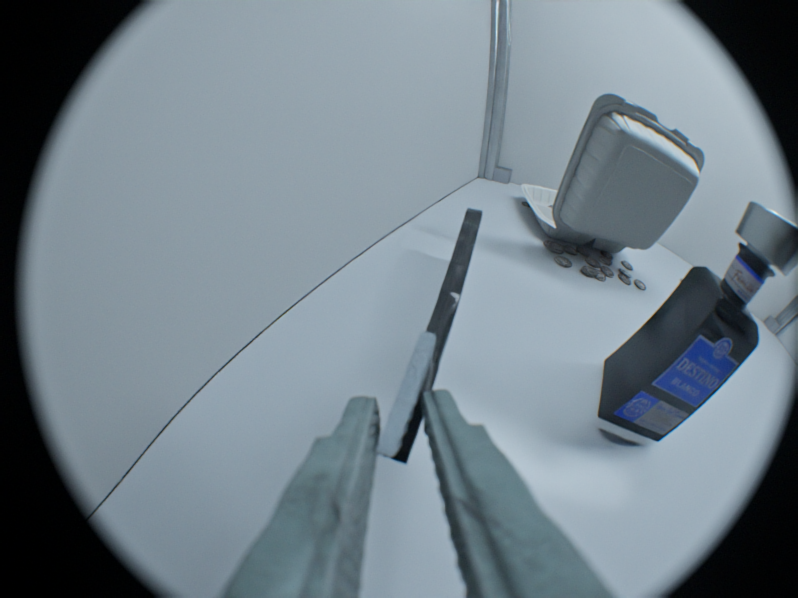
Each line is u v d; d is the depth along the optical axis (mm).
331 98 152
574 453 116
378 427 81
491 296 231
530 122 436
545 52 296
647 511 60
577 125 376
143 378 88
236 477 97
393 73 189
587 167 189
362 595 53
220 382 148
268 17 63
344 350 182
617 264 292
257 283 171
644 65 169
